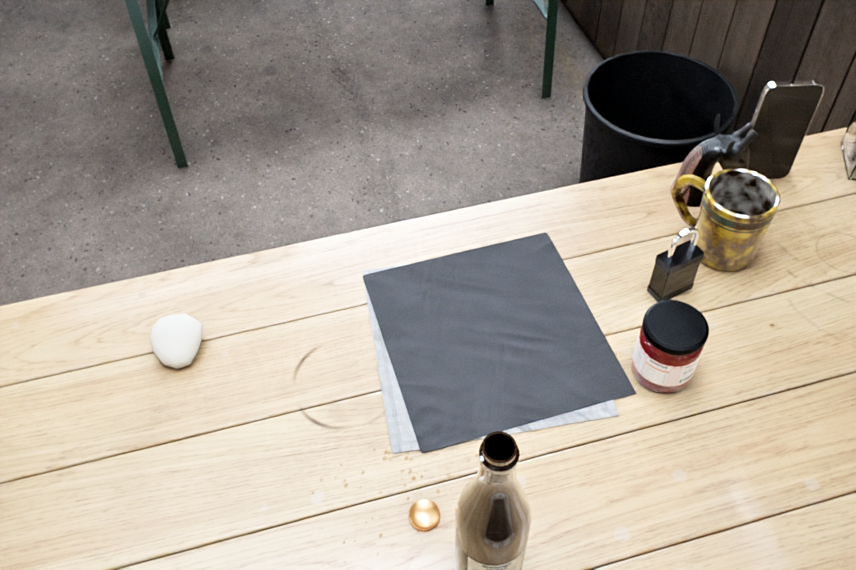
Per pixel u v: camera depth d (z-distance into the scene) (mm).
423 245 999
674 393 853
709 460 802
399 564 740
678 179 954
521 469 800
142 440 829
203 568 742
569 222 1020
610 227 1013
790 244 988
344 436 828
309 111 2412
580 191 1056
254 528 766
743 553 741
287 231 2090
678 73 1862
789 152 1029
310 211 2136
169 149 2312
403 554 746
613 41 2425
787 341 894
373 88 2480
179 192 2194
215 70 2558
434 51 2601
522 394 853
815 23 1572
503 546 616
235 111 2420
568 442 818
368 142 2314
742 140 978
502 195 2161
